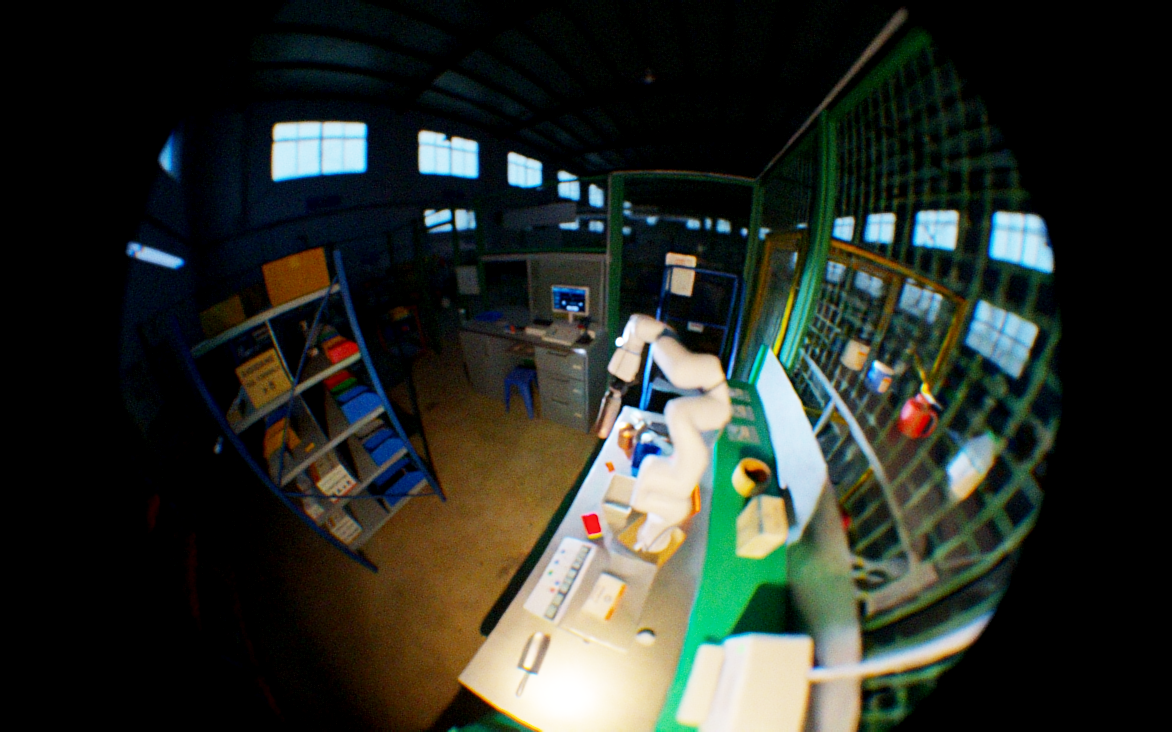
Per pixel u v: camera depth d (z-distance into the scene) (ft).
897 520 0.516
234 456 3.414
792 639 0.507
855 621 0.323
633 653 1.322
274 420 2.418
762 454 2.143
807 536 1.065
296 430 2.572
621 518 2.772
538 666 1.175
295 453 2.252
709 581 1.167
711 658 0.664
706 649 0.722
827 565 0.739
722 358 12.672
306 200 11.626
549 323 7.299
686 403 1.743
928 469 0.611
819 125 1.185
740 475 1.801
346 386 3.704
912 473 0.661
